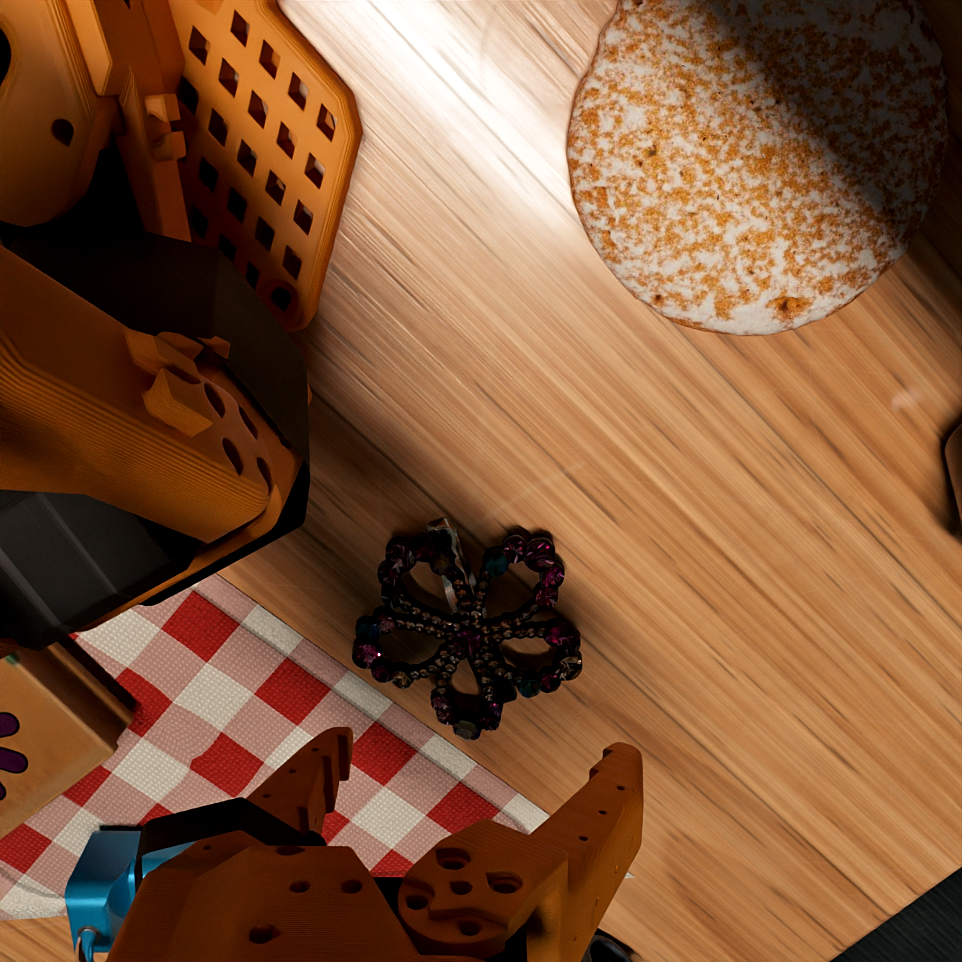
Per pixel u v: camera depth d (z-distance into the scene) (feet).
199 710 1.059
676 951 1.180
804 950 1.182
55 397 0.406
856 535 1.003
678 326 0.930
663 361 0.941
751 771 1.096
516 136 0.872
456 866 0.580
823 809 1.114
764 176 0.833
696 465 0.976
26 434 0.409
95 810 1.100
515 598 1.022
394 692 1.058
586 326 0.929
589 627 1.034
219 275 0.687
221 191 0.828
